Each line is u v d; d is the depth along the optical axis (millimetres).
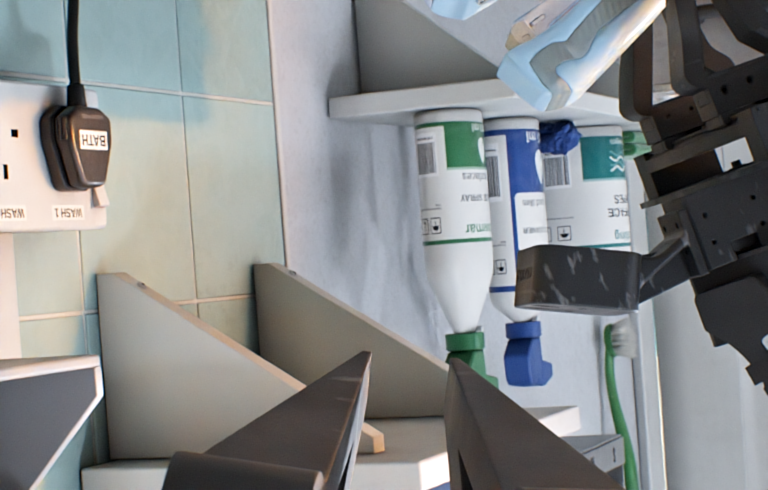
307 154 1459
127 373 1124
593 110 1635
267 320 1330
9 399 848
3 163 975
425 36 1536
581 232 1806
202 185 1273
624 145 1944
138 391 1121
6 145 978
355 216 1539
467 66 1521
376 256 1575
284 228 1388
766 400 2357
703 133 752
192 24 1275
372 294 1560
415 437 1141
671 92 964
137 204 1188
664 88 964
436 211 1469
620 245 1818
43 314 1079
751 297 745
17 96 992
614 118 1740
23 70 1075
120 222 1166
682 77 722
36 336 1068
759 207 753
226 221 1302
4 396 849
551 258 726
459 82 1524
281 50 1429
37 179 1004
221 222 1295
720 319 753
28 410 844
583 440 1756
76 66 1024
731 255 748
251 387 1088
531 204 1621
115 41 1176
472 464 266
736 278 761
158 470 1073
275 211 1377
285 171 1419
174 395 1110
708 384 2380
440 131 1467
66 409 835
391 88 1550
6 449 850
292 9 1453
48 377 839
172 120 1239
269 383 1083
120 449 1128
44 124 1007
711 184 722
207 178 1280
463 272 1471
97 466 1103
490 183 1616
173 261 1227
